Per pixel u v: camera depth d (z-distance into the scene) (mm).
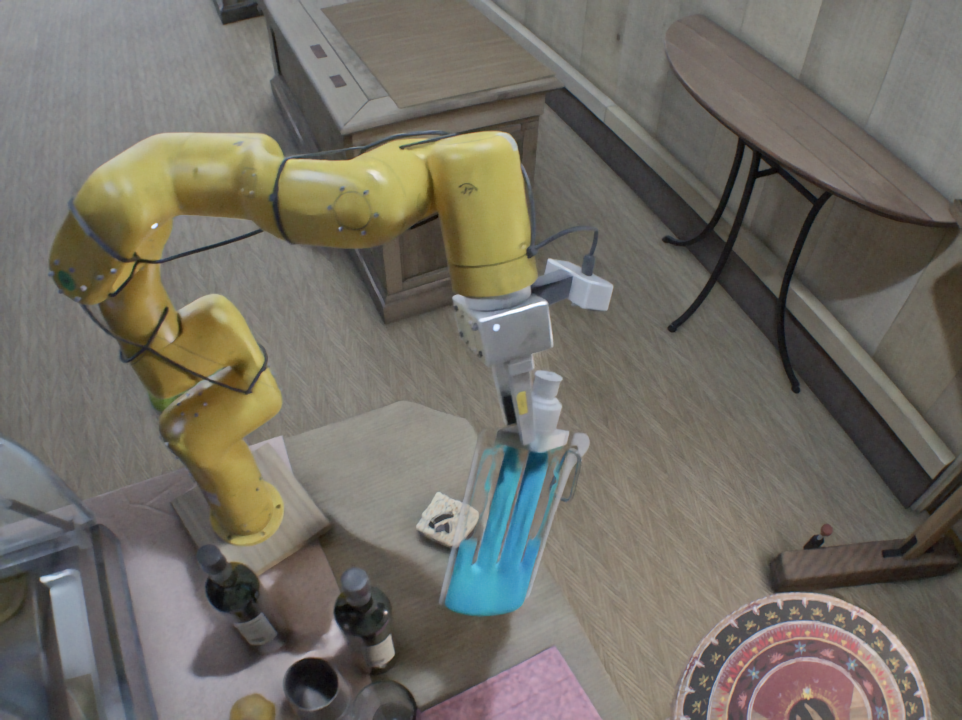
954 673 1597
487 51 2040
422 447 1262
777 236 2207
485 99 1877
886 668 1074
